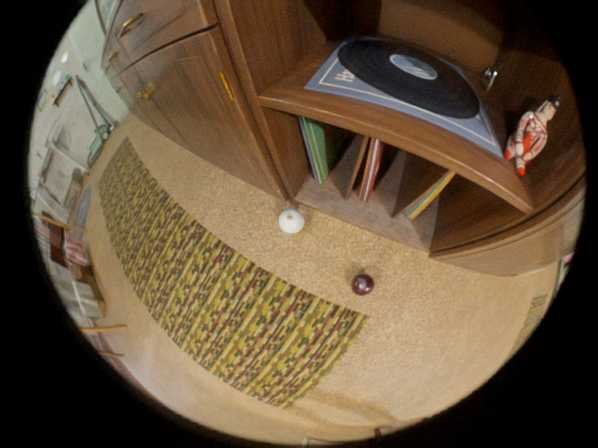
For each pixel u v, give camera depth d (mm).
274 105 219
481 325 229
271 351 350
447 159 150
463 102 191
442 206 447
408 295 423
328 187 555
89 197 728
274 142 308
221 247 559
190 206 656
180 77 211
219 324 399
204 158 633
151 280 461
